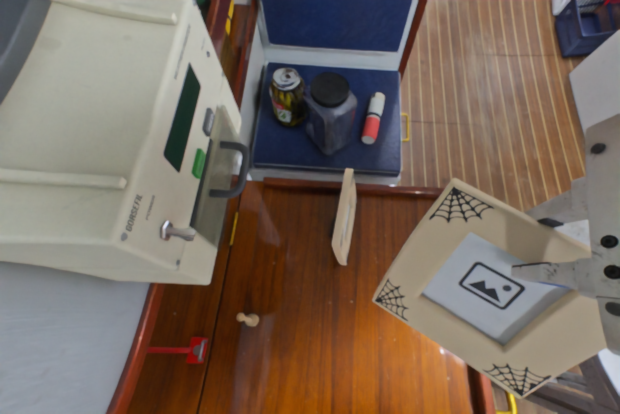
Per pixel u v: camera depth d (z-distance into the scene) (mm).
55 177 186
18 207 185
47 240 180
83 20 237
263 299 621
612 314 169
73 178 186
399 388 571
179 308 612
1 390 251
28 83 215
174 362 579
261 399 560
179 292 623
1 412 256
